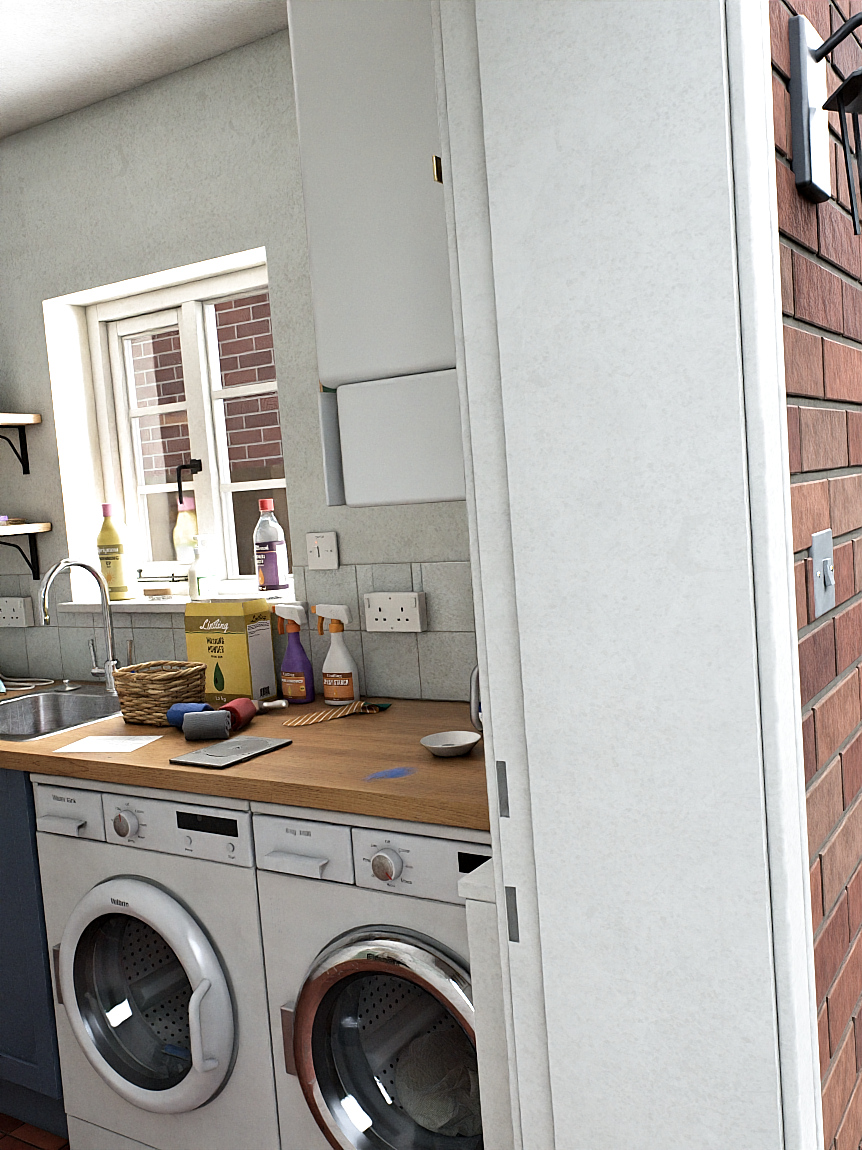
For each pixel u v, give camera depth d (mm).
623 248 919
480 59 973
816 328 1105
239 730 2162
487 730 1069
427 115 1179
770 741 905
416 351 1221
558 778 1011
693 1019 963
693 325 894
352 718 2193
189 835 1917
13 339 2946
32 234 2855
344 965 1692
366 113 1222
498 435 1019
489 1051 1252
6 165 2881
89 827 2068
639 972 987
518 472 998
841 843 1135
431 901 1646
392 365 1241
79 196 2741
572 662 989
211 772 1842
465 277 1020
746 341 879
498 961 1231
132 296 2875
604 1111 1024
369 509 2353
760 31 892
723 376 885
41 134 2792
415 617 2273
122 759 1989
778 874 914
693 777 938
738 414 882
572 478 969
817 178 1035
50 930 2177
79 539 2948
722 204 870
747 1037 937
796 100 1013
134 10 2196
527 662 1015
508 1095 1244
